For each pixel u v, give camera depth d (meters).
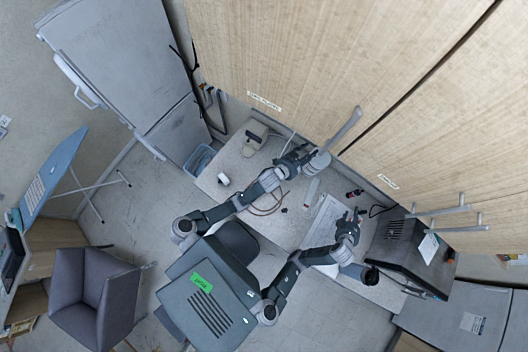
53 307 0.604
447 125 0.155
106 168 1.699
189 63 0.996
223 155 0.979
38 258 0.756
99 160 1.555
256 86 0.373
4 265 0.478
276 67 0.292
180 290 0.240
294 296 1.373
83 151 1.310
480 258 0.513
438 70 0.121
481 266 0.533
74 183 1.345
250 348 1.149
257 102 0.424
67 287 0.743
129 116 0.808
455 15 0.069
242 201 0.730
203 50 0.362
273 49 0.260
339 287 1.399
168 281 1.376
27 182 0.828
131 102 0.769
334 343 1.151
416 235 0.548
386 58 0.159
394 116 0.213
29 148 0.771
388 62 0.161
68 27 0.308
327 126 0.338
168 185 1.758
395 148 0.256
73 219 1.470
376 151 0.295
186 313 0.218
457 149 0.162
